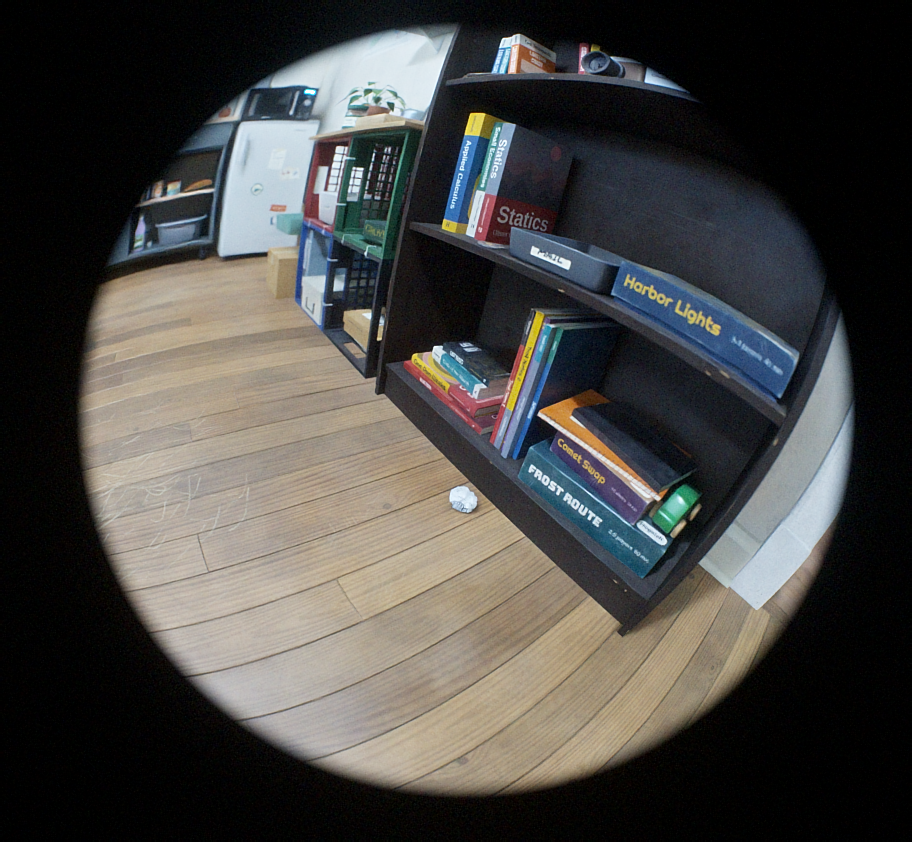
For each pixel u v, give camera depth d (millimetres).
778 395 345
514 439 720
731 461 622
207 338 1040
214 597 434
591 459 601
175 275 1490
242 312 1247
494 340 1053
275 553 541
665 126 453
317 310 1236
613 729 380
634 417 689
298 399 897
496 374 838
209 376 880
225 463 663
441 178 746
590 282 510
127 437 611
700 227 572
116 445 578
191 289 1360
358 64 1395
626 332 757
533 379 651
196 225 1610
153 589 388
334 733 326
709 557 697
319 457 753
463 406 819
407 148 729
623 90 368
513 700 424
